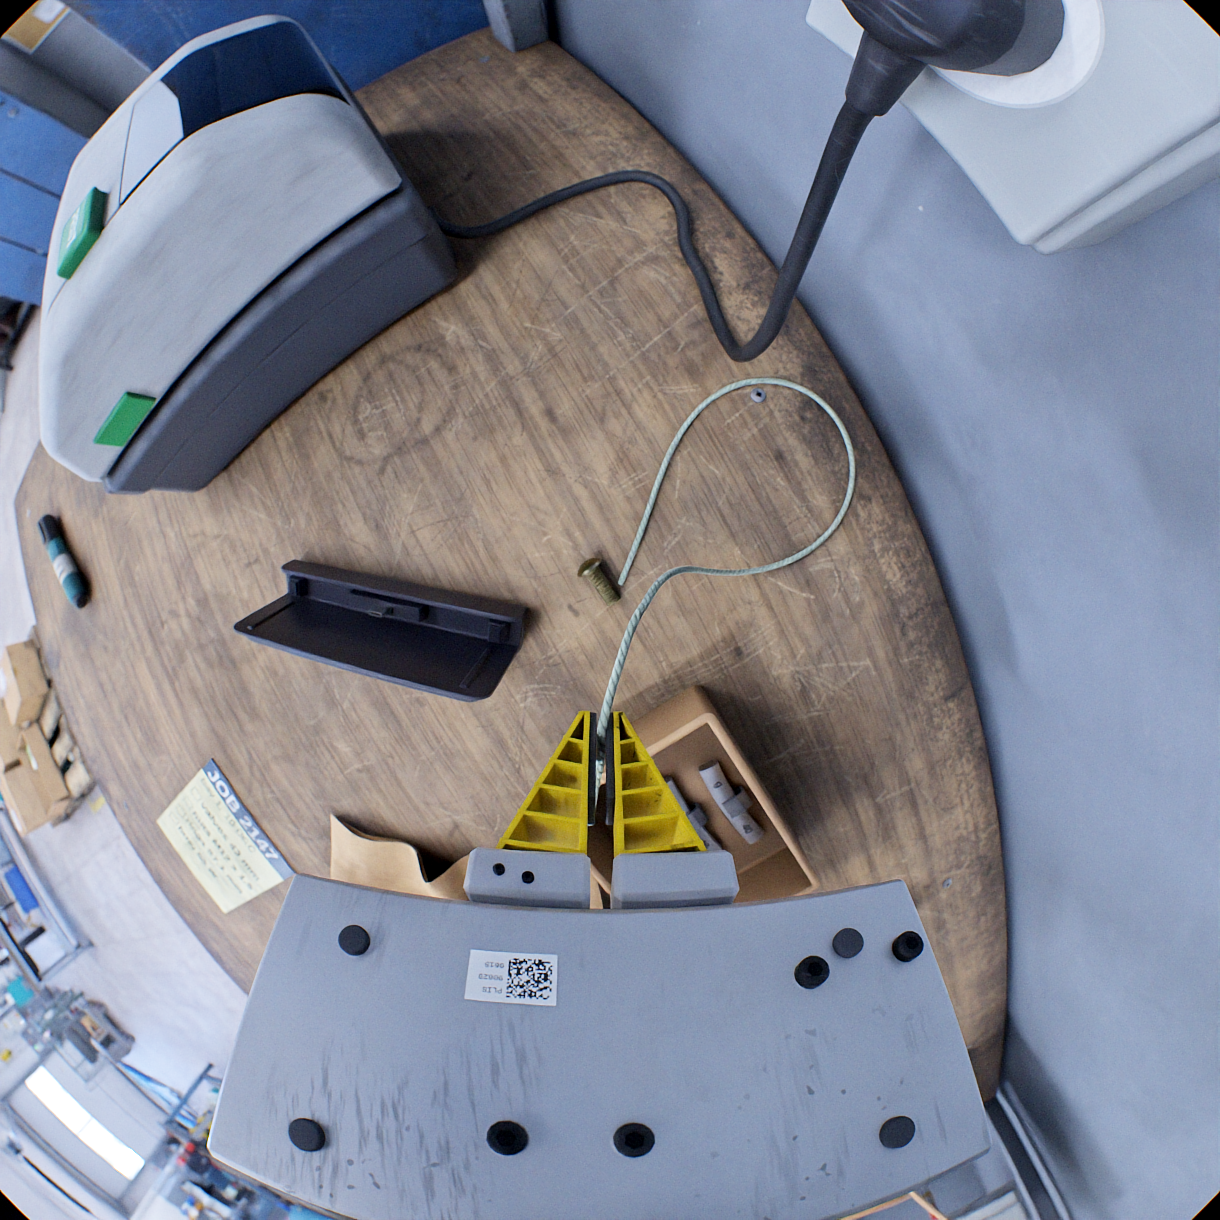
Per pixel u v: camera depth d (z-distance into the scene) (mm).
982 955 261
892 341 175
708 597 230
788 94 110
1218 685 67
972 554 201
